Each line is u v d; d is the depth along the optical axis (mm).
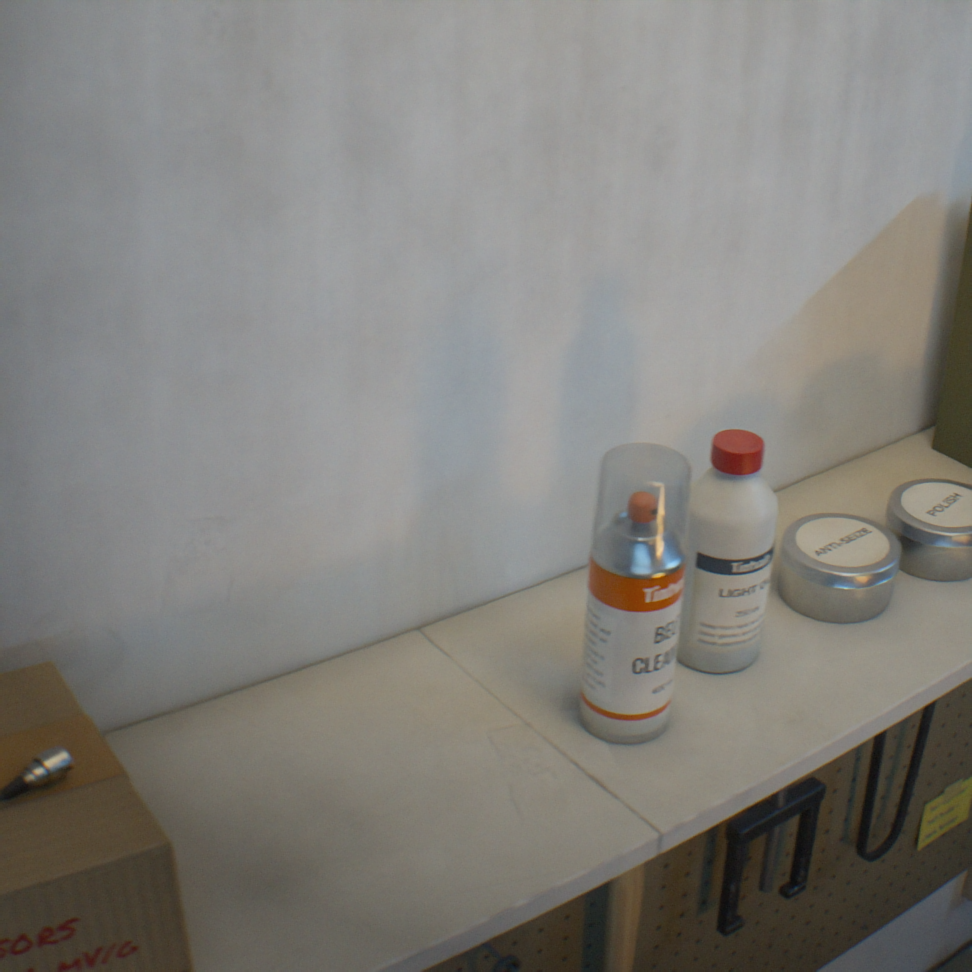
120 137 704
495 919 684
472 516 926
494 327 896
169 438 767
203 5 715
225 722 804
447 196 846
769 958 1303
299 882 689
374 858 713
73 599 750
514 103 860
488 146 856
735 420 1068
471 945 678
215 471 791
